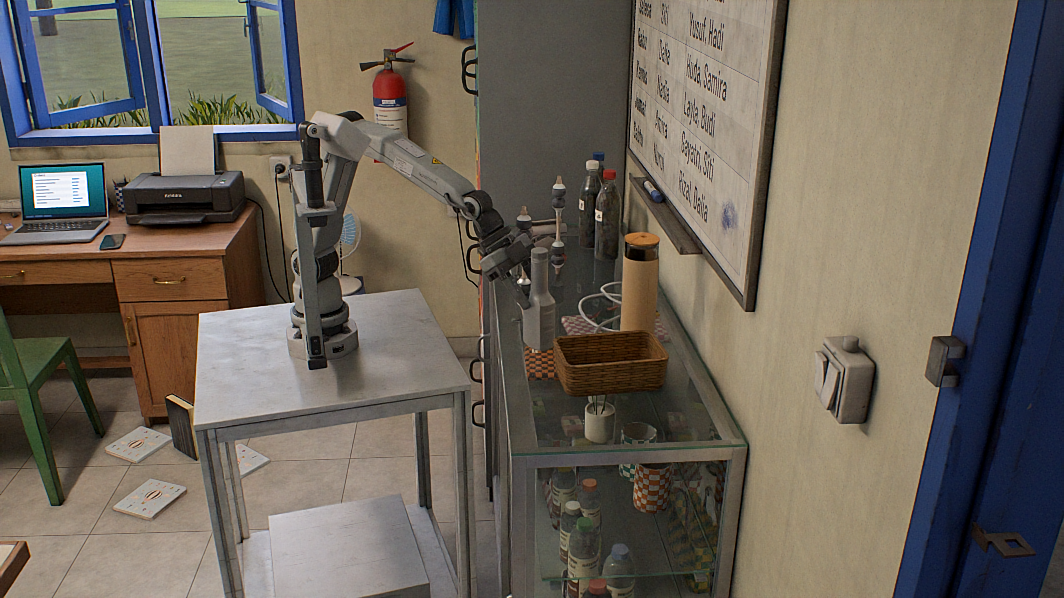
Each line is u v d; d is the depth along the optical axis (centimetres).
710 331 169.9
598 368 158.8
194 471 312.7
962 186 81.5
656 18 202.6
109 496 298.1
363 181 362.2
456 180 176.9
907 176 91.9
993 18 75.5
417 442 260.9
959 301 82.4
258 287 365.2
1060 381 82.7
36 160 348.2
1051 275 76.7
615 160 253.6
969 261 80.5
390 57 333.8
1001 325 79.7
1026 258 77.1
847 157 106.4
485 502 297.3
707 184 164.2
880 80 97.1
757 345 142.3
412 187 364.8
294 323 204.8
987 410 83.3
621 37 239.9
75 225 327.3
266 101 390.6
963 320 81.8
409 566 229.8
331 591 220.8
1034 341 79.3
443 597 233.5
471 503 207.6
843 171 107.7
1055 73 70.6
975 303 79.7
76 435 333.9
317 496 299.7
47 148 346.4
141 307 317.1
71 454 321.8
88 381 374.0
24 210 329.7
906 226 92.4
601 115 248.1
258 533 257.5
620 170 254.9
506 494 217.3
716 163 157.9
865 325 102.8
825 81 112.2
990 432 84.4
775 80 128.2
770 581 138.2
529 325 178.4
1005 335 80.1
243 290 340.4
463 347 394.9
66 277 310.3
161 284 314.2
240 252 337.2
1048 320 78.5
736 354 153.6
